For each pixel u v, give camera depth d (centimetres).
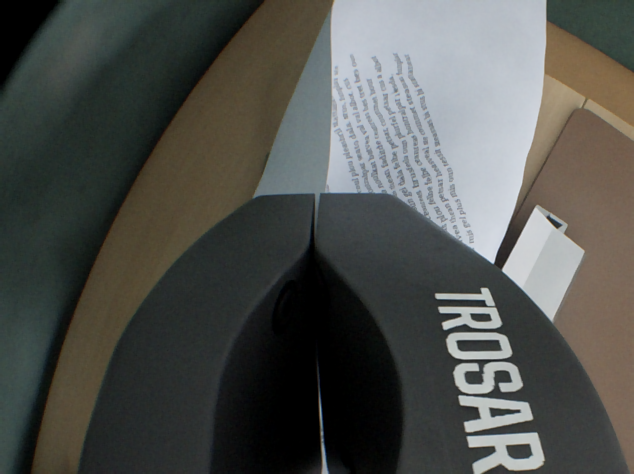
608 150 25.1
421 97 19.4
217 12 18.3
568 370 6.3
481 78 19.7
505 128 20.4
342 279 6.9
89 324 18.3
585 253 24.5
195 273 6.4
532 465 5.3
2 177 9.8
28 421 17.2
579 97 25.1
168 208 19.5
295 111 14.1
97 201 17.7
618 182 25.2
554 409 5.8
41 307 16.0
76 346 18.1
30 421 17.4
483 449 5.3
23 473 17.3
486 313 6.8
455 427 5.4
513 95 20.4
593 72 55.2
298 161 13.0
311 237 8.5
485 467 5.1
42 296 15.8
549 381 6.1
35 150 11.2
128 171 19.3
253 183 20.7
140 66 15.2
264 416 7.4
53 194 13.7
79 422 18.0
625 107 56.6
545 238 23.0
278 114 20.9
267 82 20.7
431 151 19.7
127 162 18.7
